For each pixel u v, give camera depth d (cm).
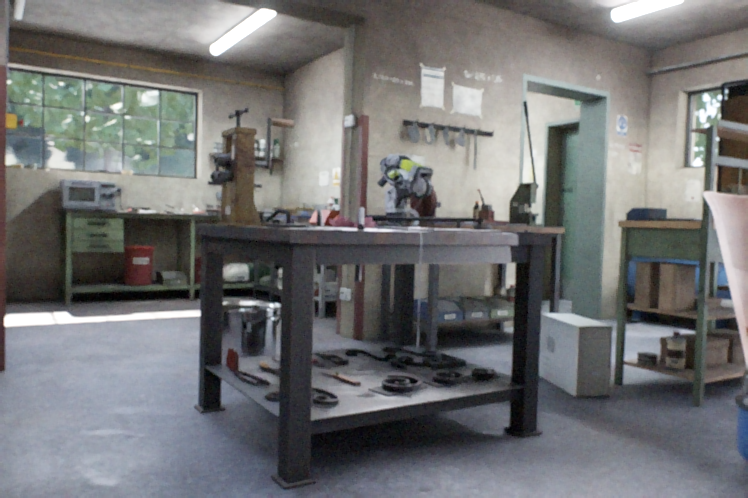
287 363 196.7
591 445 243.3
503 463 222.1
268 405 214.5
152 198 678.1
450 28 479.8
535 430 255.3
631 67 597.1
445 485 201.8
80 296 645.0
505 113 514.3
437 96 476.3
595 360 312.6
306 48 638.4
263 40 614.5
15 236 611.4
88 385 309.6
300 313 196.2
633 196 608.5
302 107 709.8
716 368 329.2
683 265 318.6
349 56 459.2
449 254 227.5
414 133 461.2
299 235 192.5
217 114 711.3
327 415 205.2
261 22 529.8
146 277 629.5
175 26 577.8
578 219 607.3
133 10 536.6
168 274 669.1
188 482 198.6
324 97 664.1
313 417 202.7
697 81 573.2
